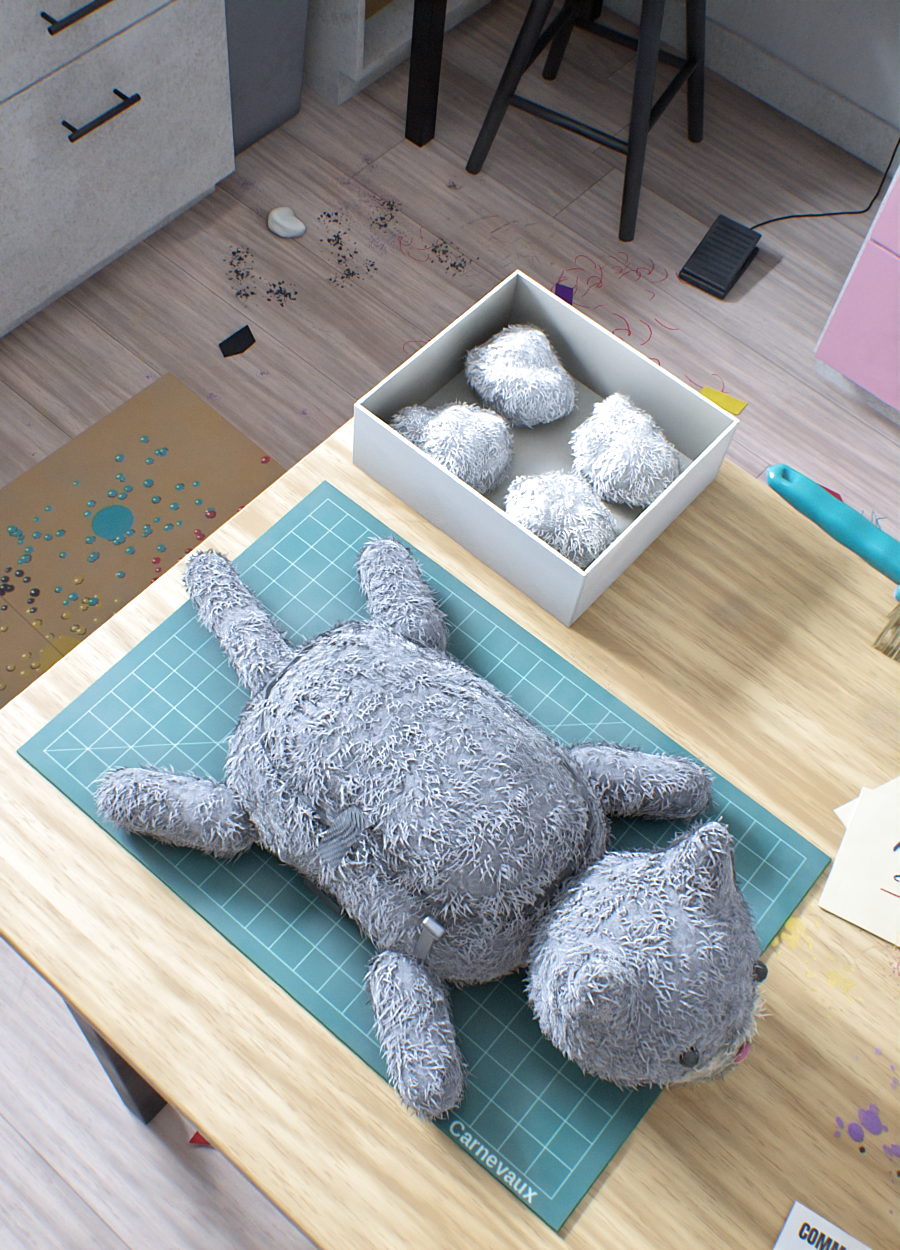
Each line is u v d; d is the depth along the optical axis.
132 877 0.878
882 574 0.971
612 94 2.640
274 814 0.842
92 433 2.150
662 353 2.325
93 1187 1.618
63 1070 1.680
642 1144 0.820
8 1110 1.653
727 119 2.629
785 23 2.534
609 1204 0.802
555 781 0.822
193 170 2.248
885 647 0.998
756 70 2.627
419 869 0.796
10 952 1.746
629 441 1.008
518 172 2.515
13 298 2.102
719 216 2.420
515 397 1.038
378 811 0.799
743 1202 0.808
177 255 2.353
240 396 2.213
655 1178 0.811
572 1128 0.819
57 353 2.228
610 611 1.003
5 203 1.965
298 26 2.371
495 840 0.792
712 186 2.535
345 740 0.813
